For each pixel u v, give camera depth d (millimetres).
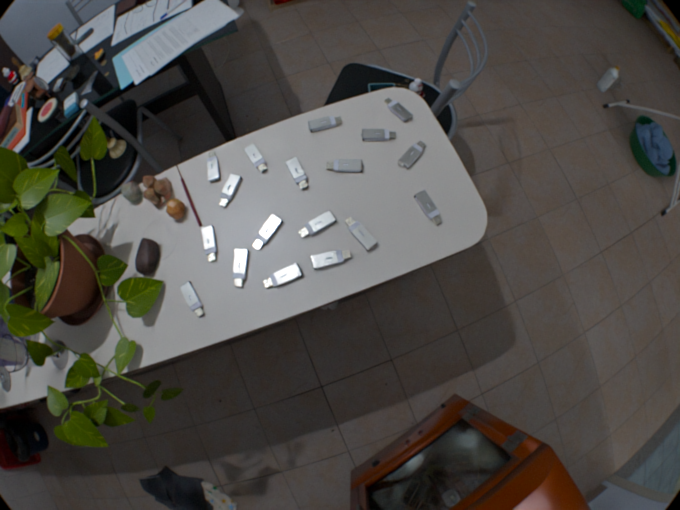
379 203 549
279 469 1245
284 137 585
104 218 569
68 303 438
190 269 538
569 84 1630
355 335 1365
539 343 1315
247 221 552
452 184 553
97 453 1258
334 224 544
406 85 1095
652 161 1351
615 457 1137
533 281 1378
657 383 1203
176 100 1353
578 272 1375
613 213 1432
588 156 1511
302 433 1280
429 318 1367
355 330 1369
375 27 1748
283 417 1299
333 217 536
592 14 1842
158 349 509
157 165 1180
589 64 1678
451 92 680
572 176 1486
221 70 1716
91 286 496
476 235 531
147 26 890
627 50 1745
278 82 1668
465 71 1650
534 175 1493
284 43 1741
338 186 559
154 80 1741
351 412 1294
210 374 1347
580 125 1558
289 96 1641
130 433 1287
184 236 551
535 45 1708
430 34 1725
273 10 1828
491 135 1549
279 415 1301
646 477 1057
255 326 513
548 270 1386
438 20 1758
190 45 838
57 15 1197
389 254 530
